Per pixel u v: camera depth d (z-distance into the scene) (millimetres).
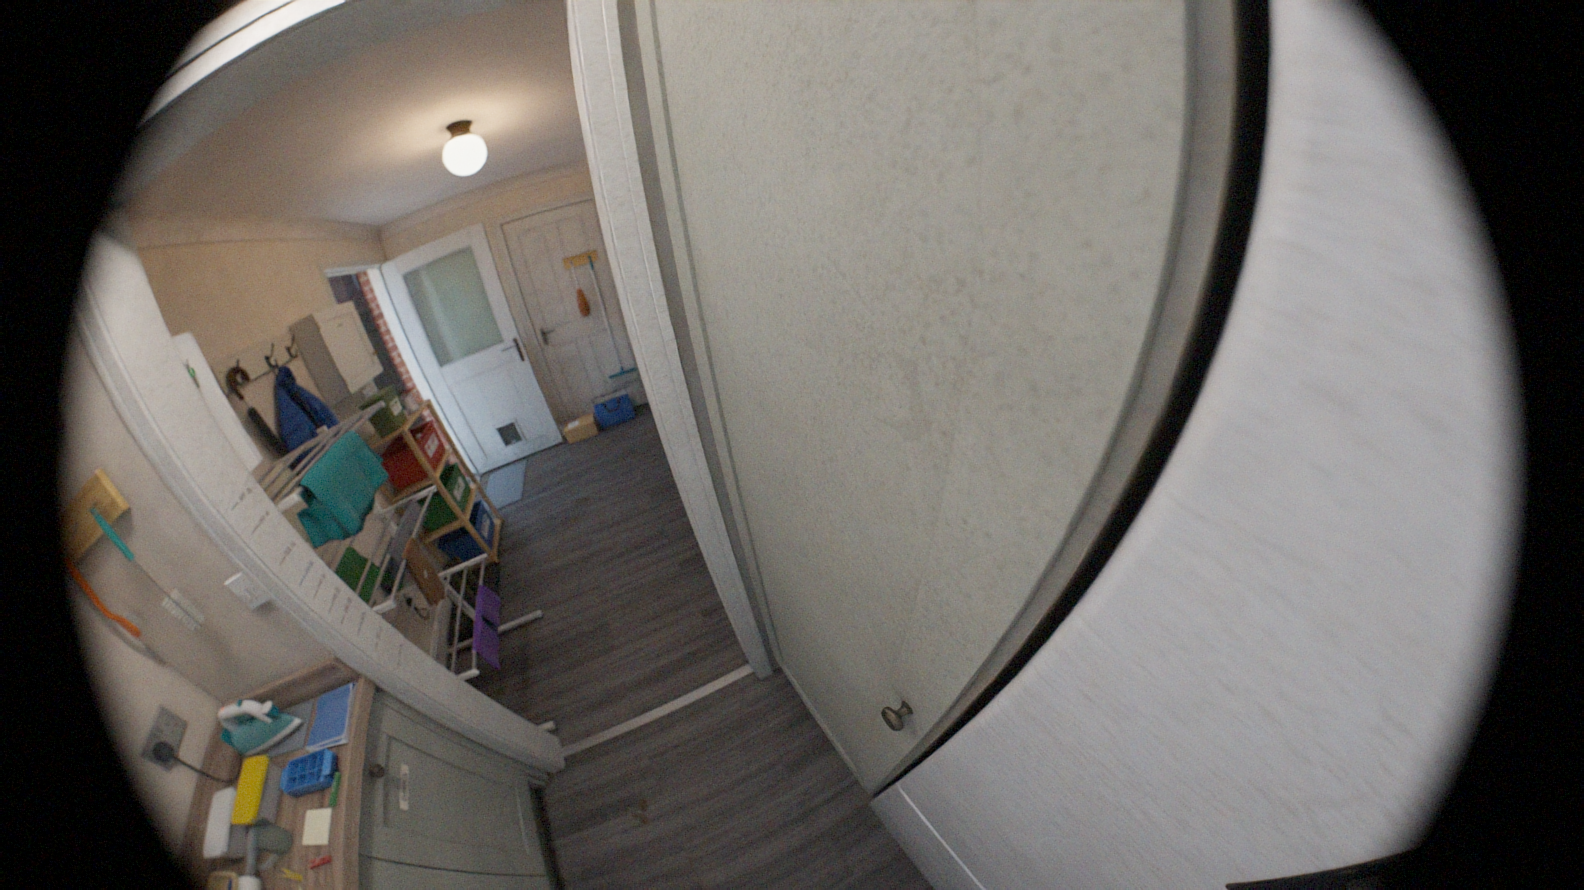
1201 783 81
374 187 991
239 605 271
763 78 192
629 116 374
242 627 279
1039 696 176
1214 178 56
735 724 1238
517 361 2609
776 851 856
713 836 899
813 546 478
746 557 929
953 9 81
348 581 775
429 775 536
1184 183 62
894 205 166
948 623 255
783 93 186
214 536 215
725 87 232
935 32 94
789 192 234
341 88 324
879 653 417
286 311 783
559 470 2790
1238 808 61
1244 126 63
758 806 985
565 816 910
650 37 281
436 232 1876
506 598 1759
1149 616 107
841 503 360
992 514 184
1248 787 59
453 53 481
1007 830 247
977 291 142
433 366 2248
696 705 1306
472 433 2679
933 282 169
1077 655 145
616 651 1511
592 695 1332
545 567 1947
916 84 117
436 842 412
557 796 968
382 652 546
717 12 185
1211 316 148
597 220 2531
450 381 2381
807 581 563
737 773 1084
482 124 1003
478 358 2426
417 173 1134
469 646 1489
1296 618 53
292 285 808
